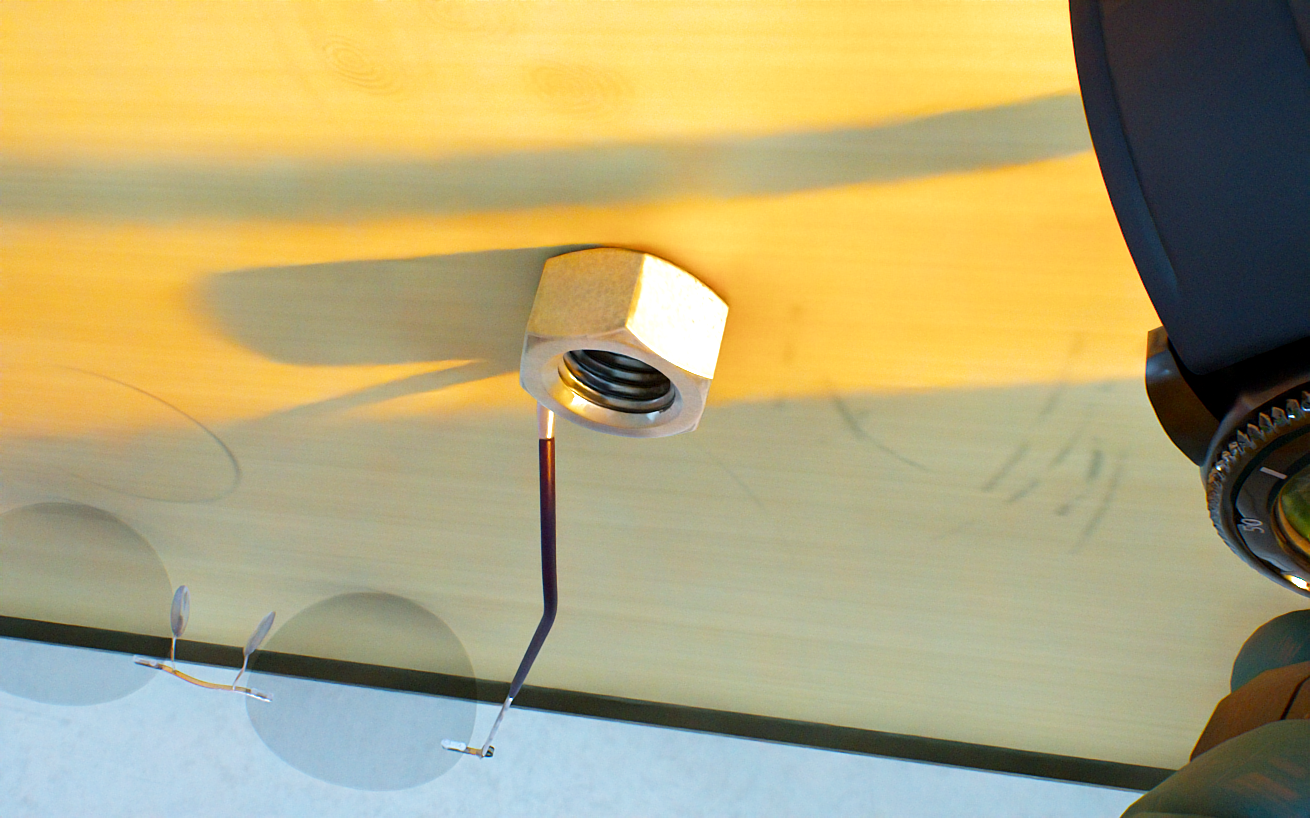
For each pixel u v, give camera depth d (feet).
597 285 0.765
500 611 1.228
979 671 1.134
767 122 0.678
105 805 1.390
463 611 1.245
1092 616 1.020
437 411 0.967
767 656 1.193
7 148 0.818
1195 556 0.924
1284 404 0.381
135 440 1.097
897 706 1.225
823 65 0.642
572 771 1.322
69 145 0.804
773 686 1.243
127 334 0.966
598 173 0.733
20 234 0.890
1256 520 0.418
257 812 1.358
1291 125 0.363
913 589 1.041
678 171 0.719
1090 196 0.675
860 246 0.739
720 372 0.860
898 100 0.650
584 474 0.998
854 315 0.787
